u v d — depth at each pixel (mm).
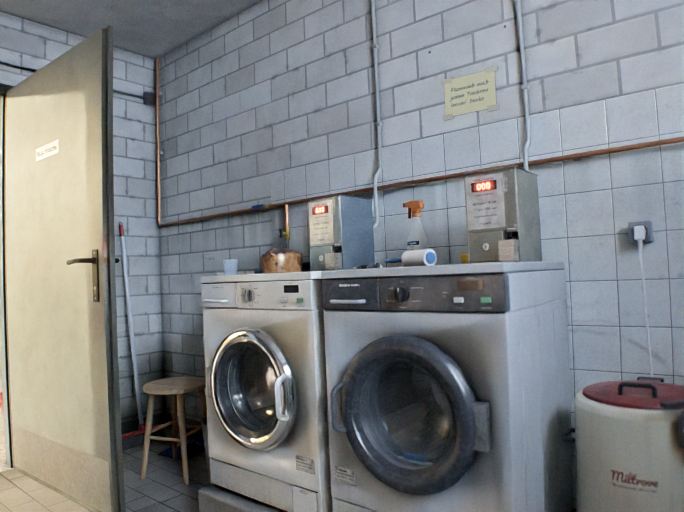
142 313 3167
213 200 2922
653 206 1535
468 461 1252
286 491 1709
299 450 1664
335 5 2347
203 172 2985
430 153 2033
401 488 1362
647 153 1544
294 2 2517
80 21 2754
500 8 1844
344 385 1488
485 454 1258
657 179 1527
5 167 2581
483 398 1263
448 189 1983
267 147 2636
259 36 2681
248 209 2670
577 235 1680
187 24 2874
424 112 2050
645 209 1549
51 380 2222
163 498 2158
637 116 1561
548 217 1740
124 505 1938
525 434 1288
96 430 1986
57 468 2197
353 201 1874
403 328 1413
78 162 2077
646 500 1138
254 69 2704
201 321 2994
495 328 1245
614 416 1189
